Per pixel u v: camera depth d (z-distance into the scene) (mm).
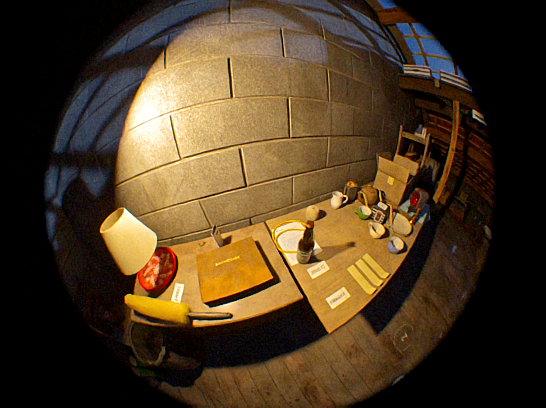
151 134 352
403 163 791
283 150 610
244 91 419
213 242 611
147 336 250
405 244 442
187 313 274
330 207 807
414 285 596
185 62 268
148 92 262
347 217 709
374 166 996
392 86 621
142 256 297
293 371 334
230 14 182
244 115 470
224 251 516
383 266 397
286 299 367
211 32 221
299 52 375
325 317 296
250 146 545
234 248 530
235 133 494
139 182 407
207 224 650
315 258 518
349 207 784
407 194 765
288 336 623
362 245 525
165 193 487
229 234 657
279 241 623
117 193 361
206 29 203
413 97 816
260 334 651
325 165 759
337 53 403
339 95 551
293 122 555
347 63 448
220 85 374
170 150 419
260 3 160
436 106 525
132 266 251
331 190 886
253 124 501
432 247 808
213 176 546
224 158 528
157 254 505
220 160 525
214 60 307
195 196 555
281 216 780
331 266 471
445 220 1001
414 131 1197
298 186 752
